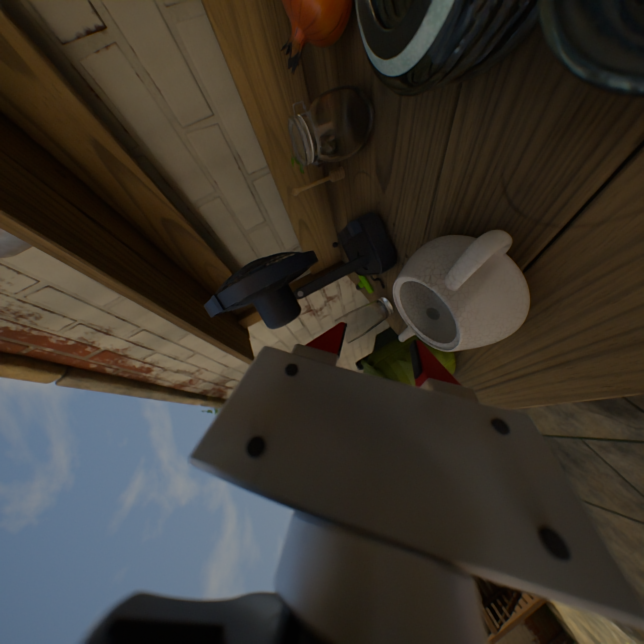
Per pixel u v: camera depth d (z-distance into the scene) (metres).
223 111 0.304
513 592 2.351
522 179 0.118
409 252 0.280
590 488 0.976
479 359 0.244
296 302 0.347
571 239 0.109
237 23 0.214
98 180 0.257
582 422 0.869
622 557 0.961
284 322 0.325
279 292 0.319
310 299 0.796
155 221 0.327
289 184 0.387
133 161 0.262
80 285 0.383
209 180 0.367
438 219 0.199
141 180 0.280
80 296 0.399
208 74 0.267
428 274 0.155
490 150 0.125
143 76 0.243
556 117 0.091
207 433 0.055
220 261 0.442
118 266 0.249
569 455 1.016
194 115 0.291
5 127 0.183
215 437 0.055
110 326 0.479
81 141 0.225
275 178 0.367
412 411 0.068
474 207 0.157
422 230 0.232
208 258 0.423
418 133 0.168
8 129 0.185
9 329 0.373
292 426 0.060
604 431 0.791
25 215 0.167
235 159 0.361
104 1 0.191
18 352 0.414
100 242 0.238
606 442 0.801
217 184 0.377
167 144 0.302
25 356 0.428
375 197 0.288
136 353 0.581
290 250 0.582
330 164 0.359
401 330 0.452
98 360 0.534
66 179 0.229
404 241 0.277
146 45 0.225
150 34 0.220
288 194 0.401
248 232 0.483
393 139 0.197
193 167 0.340
